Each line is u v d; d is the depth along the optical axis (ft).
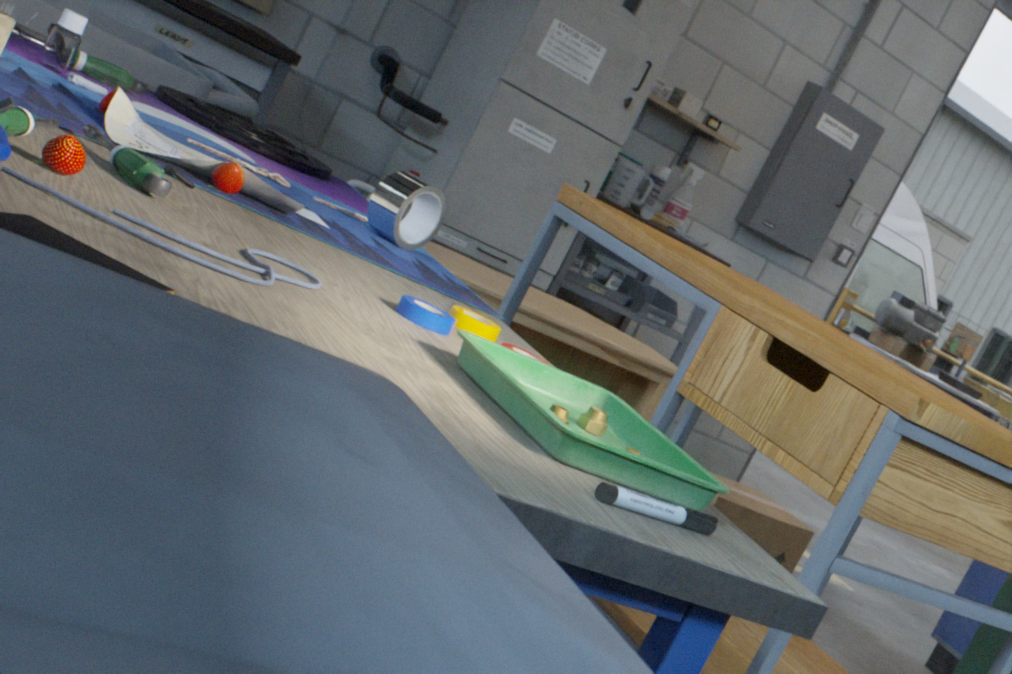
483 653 1.864
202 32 14.176
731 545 4.580
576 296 19.119
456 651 1.828
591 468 4.463
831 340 7.192
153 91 7.915
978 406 34.147
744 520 13.115
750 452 21.761
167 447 1.863
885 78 20.526
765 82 19.538
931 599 7.151
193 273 4.268
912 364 33.800
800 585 4.550
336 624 1.717
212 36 14.236
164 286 3.760
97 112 6.152
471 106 15.823
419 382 4.463
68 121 5.571
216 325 2.581
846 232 21.168
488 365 4.822
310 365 2.661
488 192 15.902
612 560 3.998
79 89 6.509
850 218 21.112
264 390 2.347
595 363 14.691
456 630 1.871
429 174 16.054
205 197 5.599
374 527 1.989
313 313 4.612
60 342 2.039
